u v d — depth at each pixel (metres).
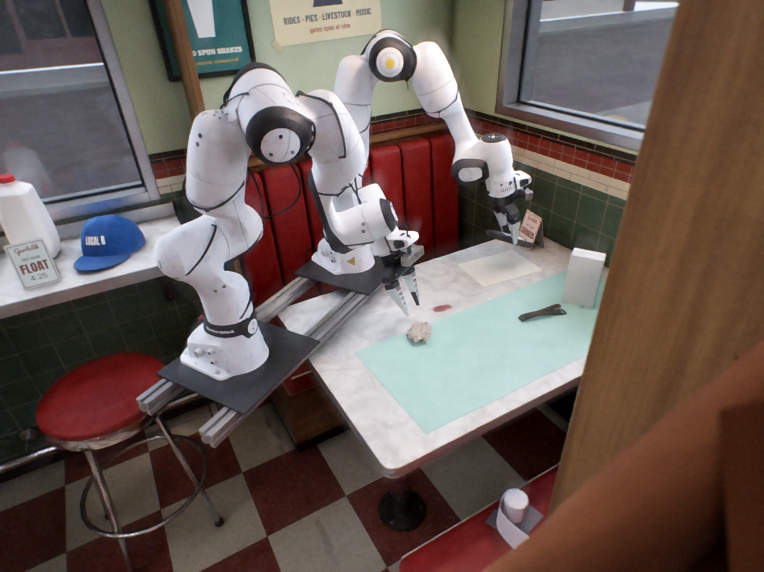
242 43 1.627
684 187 0.279
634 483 0.207
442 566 1.134
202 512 1.789
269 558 1.637
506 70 1.813
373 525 1.721
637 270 0.322
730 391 0.181
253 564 1.623
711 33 0.246
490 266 1.695
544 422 2.084
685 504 0.191
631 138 1.463
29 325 1.715
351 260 1.581
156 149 1.657
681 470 0.190
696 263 0.286
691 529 0.193
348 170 0.994
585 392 0.398
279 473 1.917
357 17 1.783
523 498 1.202
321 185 1.033
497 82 1.860
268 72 0.885
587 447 0.415
